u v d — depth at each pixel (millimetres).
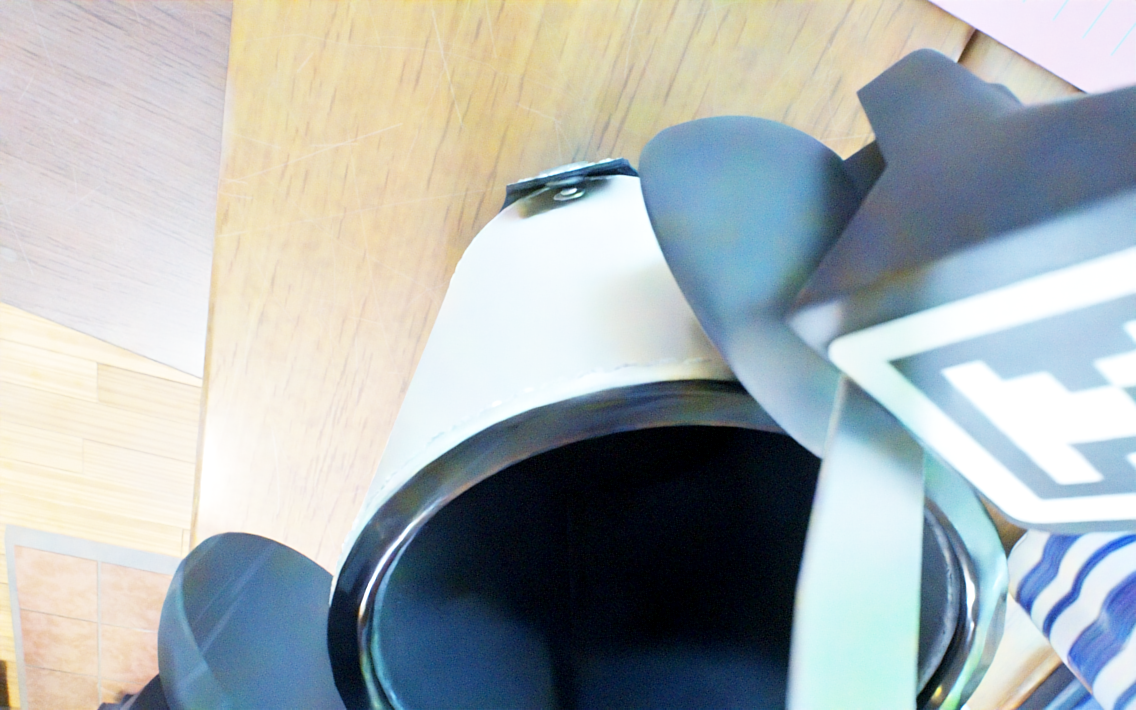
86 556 1164
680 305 72
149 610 1231
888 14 132
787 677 99
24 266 445
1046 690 234
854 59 136
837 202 50
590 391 58
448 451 59
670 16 131
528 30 131
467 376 71
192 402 1027
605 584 127
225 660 83
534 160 144
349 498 188
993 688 238
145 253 443
